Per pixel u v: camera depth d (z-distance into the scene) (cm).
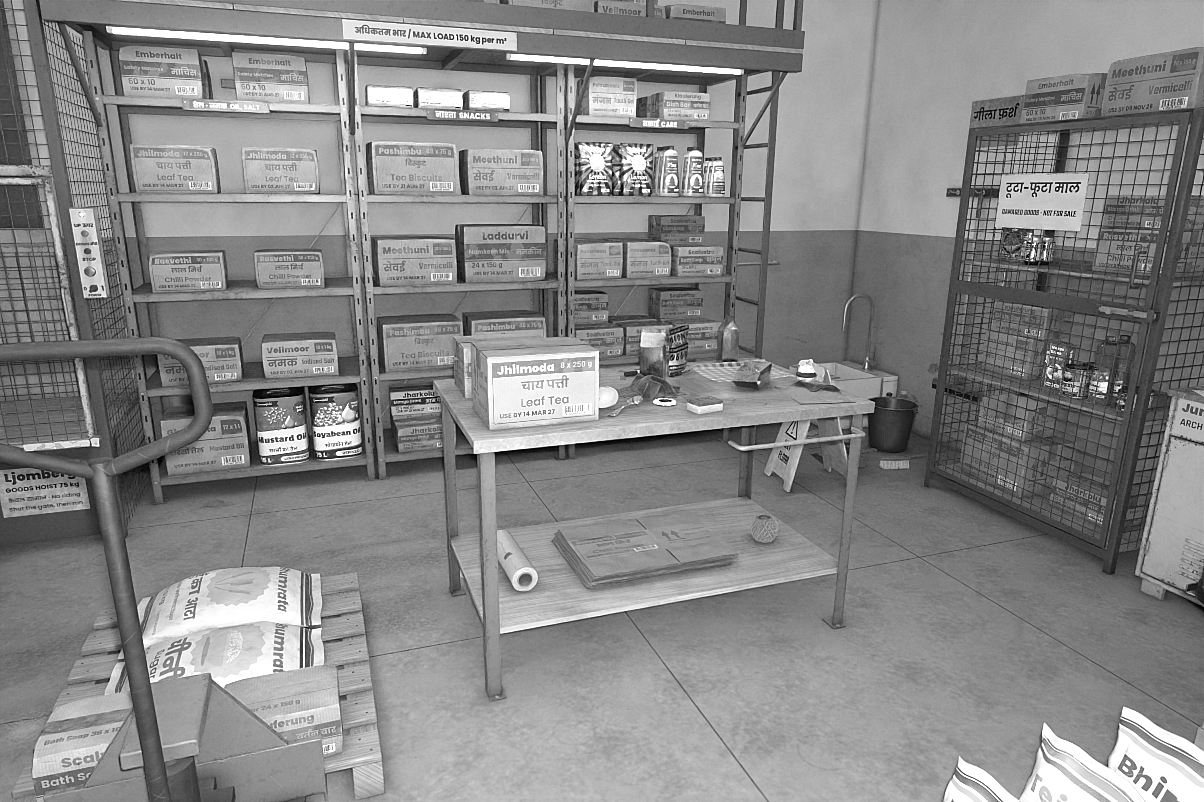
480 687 234.8
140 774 166.2
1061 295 315.8
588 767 202.6
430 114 366.4
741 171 427.6
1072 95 327.3
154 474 365.3
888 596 289.9
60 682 235.4
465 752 207.6
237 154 389.0
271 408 378.5
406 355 394.3
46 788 167.5
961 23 427.7
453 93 372.8
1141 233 301.0
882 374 501.5
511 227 397.5
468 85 417.5
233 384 367.4
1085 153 366.2
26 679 236.7
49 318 369.3
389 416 448.2
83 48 334.3
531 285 404.1
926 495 387.3
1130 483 298.2
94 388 314.2
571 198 399.3
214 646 213.6
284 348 375.3
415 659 248.5
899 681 239.5
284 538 333.4
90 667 223.4
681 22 352.2
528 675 240.8
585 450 449.8
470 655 250.9
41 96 284.6
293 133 395.0
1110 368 299.3
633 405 241.2
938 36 443.7
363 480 400.5
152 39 354.9
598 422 223.6
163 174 339.0
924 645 258.7
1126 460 297.1
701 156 424.5
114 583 128.3
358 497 378.4
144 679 134.6
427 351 397.7
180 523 347.4
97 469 122.5
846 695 232.6
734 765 203.8
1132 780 142.5
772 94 390.3
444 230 432.3
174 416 371.4
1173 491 278.8
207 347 362.7
